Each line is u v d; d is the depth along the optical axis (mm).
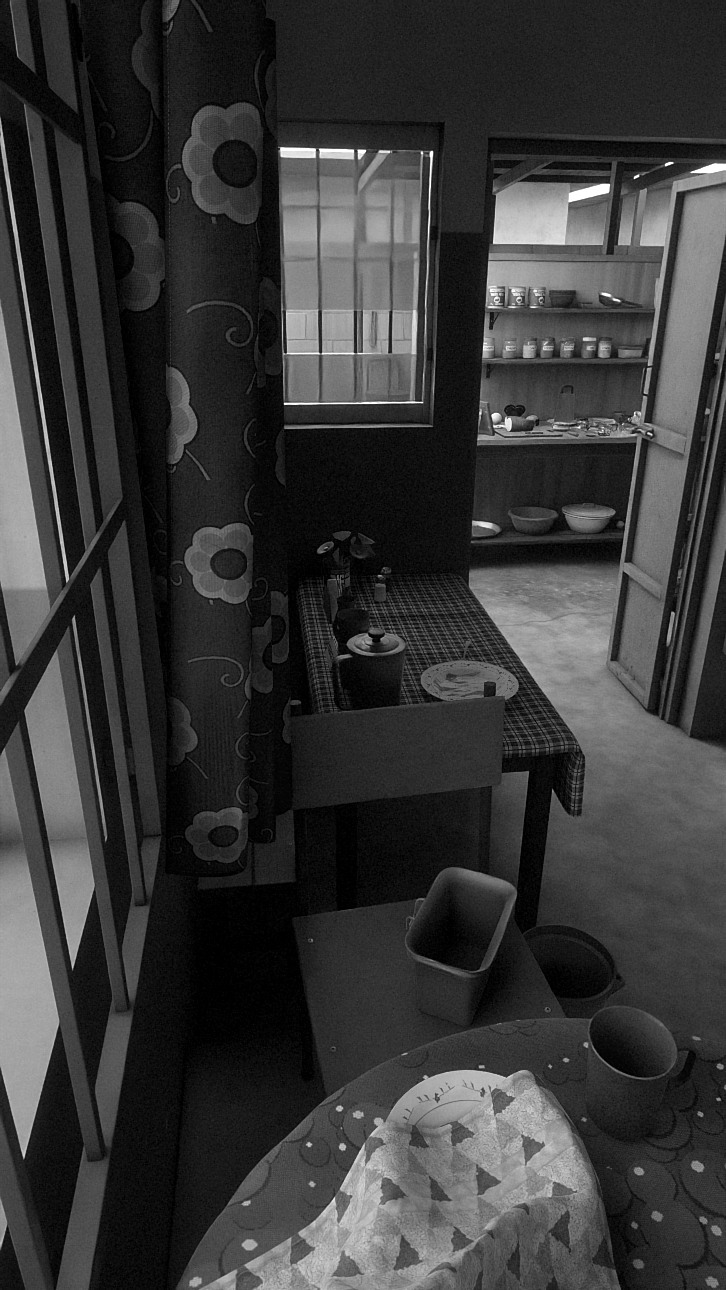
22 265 764
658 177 6676
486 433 4820
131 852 924
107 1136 699
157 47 791
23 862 981
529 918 2025
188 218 819
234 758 1107
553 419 5257
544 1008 1269
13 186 746
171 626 1034
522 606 4598
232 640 1024
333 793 1374
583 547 5627
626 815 2803
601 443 4769
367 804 2852
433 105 2290
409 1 2186
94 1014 914
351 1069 1169
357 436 2634
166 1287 1319
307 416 2680
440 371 2586
